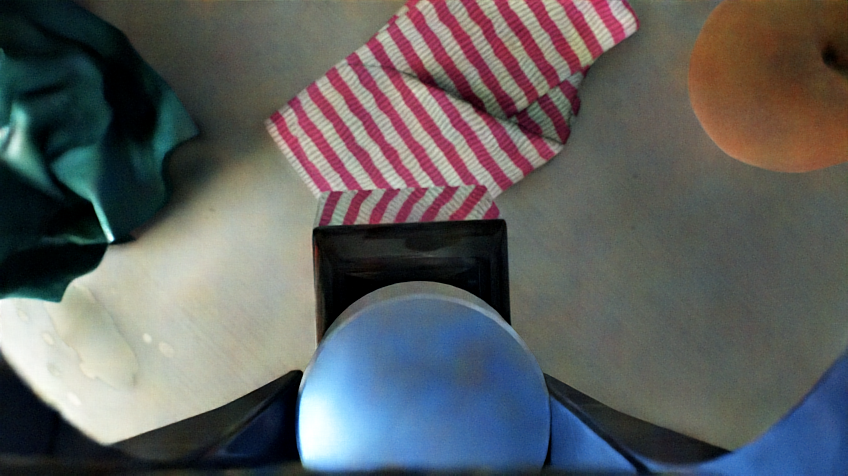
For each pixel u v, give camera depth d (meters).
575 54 0.388
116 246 0.429
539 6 0.386
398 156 0.399
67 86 0.381
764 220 0.402
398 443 0.132
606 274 0.411
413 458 0.132
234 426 0.105
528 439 0.132
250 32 0.411
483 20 0.389
